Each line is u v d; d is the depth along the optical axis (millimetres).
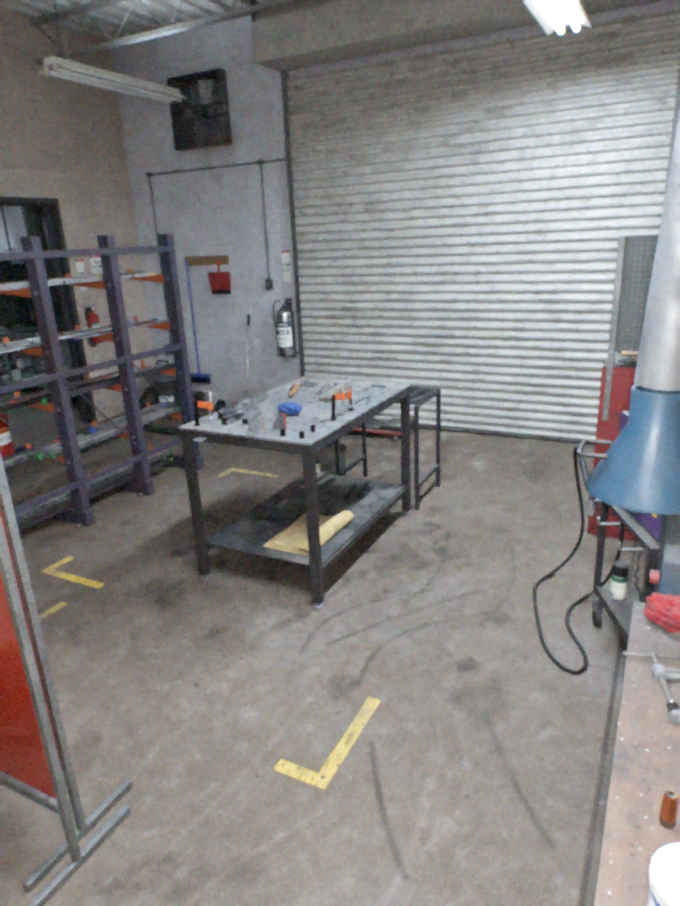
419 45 4855
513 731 2270
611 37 4330
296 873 1796
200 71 5866
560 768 2106
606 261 4778
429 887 1741
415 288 5511
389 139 5219
